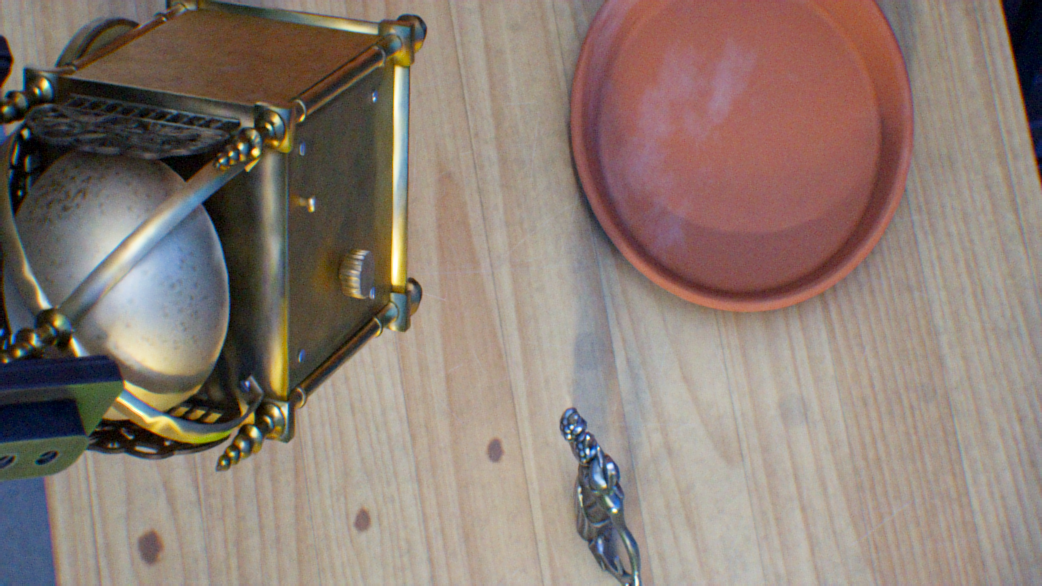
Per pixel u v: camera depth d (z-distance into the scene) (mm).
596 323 1093
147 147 658
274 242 684
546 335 1092
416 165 1111
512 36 1126
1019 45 1283
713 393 1085
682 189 1103
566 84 1120
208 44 735
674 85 1115
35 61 1125
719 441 1080
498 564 1067
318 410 1084
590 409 1084
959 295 1095
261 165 680
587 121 1100
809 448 1079
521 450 1079
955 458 1077
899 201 1106
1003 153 1111
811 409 1083
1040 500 1072
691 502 1073
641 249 1093
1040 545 1068
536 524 1071
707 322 1093
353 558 1068
